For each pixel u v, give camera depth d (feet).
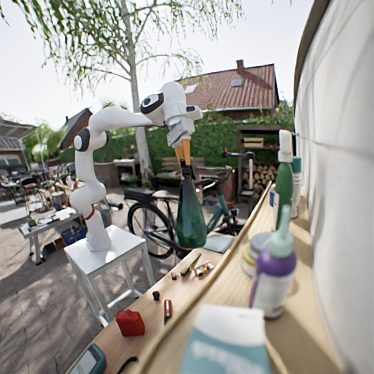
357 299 0.413
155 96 2.013
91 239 3.199
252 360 0.420
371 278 0.368
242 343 0.456
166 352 0.547
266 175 11.104
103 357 1.277
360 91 0.512
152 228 7.089
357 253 0.413
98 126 2.432
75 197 2.791
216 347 0.452
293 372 0.495
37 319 4.308
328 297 0.565
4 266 6.601
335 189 0.639
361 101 0.493
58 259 6.807
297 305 0.670
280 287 0.558
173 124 1.974
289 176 1.094
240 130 11.432
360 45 0.611
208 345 0.459
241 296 0.793
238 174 11.764
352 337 0.447
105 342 1.472
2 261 6.942
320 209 0.928
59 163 33.944
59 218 7.284
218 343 0.462
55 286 5.283
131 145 19.760
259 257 0.635
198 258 2.919
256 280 0.628
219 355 0.433
